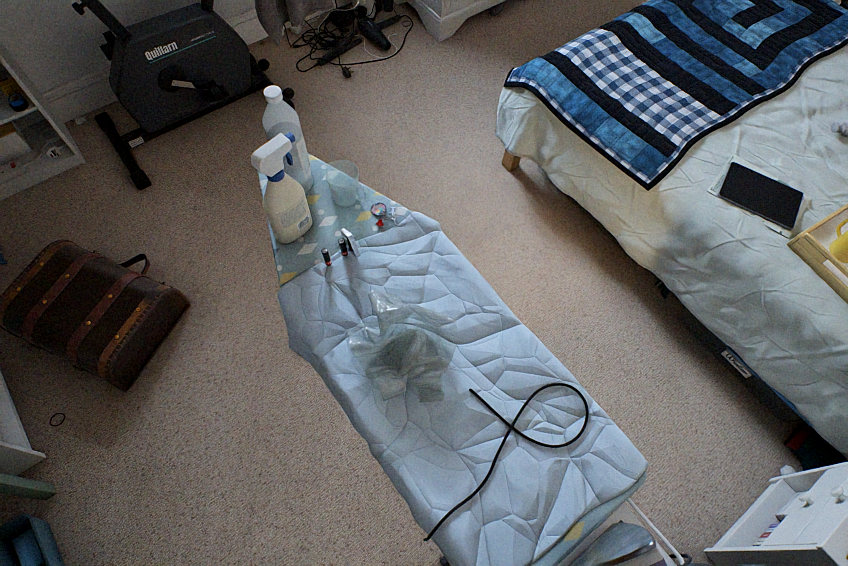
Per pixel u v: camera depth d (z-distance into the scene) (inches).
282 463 69.83
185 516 66.34
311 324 41.80
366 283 44.04
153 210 87.83
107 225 86.11
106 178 90.56
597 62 76.02
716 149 69.68
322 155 94.78
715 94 73.86
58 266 73.78
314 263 44.78
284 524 66.39
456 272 44.75
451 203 90.89
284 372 75.68
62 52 87.78
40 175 88.78
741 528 65.36
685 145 69.05
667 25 80.55
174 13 81.22
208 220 87.32
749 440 73.66
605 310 82.38
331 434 71.86
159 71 83.59
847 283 59.13
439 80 105.01
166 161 92.79
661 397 76.12
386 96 102.34
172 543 64.84
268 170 37.95
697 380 77.55
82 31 87.32
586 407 39.39
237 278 82.47
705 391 76.80
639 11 81.89
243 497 67.67
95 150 93.36
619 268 86.09
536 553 35.00
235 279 82.38
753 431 74.28
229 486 68.22
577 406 39.75
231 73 92.05
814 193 66.78
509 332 42.44
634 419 74.46
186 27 81.04
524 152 82.49
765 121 72.39
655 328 81.26
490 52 109.54
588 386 76.48
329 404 73.77
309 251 45.32
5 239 84.12
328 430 72.09
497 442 38.35
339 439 71.59
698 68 76.35
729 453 72.71
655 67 76.12
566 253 87.04
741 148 69.73
